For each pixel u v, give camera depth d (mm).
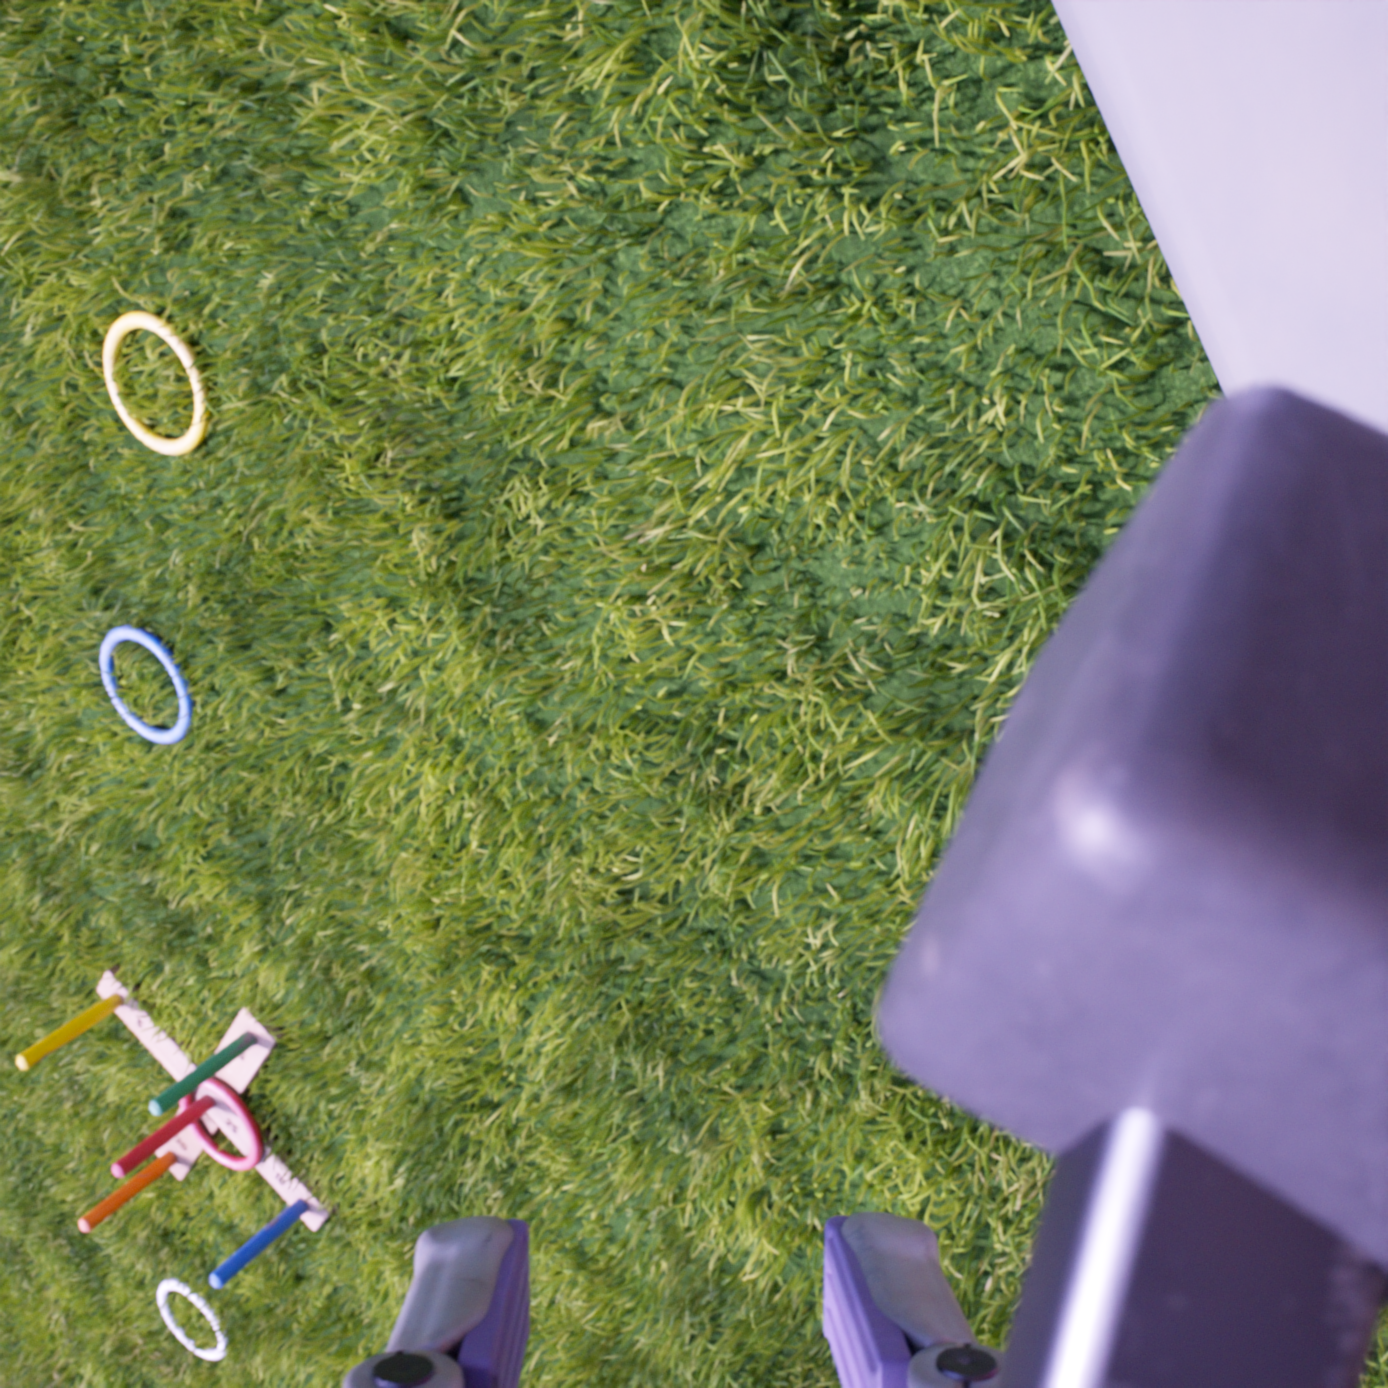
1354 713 51
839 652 1267
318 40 1323
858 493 1217
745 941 1454
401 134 1285
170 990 2005
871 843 1348
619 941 1553
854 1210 1542
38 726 1956
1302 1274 58
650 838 1489
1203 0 279
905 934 1309
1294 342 293
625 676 1381
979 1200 1447
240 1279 2307
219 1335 2347
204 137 1437
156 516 1697
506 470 1402
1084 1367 58
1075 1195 61
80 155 1535
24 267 1639
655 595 1367
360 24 1293
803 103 1114
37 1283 2685
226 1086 2054
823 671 1303
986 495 1160
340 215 1376
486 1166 1852
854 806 1322
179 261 1520
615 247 1247
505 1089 1771
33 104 1542
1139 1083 57
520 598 1455
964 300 1109
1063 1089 60
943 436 1159
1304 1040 50
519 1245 192
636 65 1162
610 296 1264
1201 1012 52
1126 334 1057
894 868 1345
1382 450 58
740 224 1179
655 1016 1560
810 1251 1573
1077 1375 58
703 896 1466
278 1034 1964
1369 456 58
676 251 1218
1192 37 282
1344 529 55
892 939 1336
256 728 1719
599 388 1310
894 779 1308
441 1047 1787
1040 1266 62
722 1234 1612
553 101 1199
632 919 1501
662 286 1238
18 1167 2521
